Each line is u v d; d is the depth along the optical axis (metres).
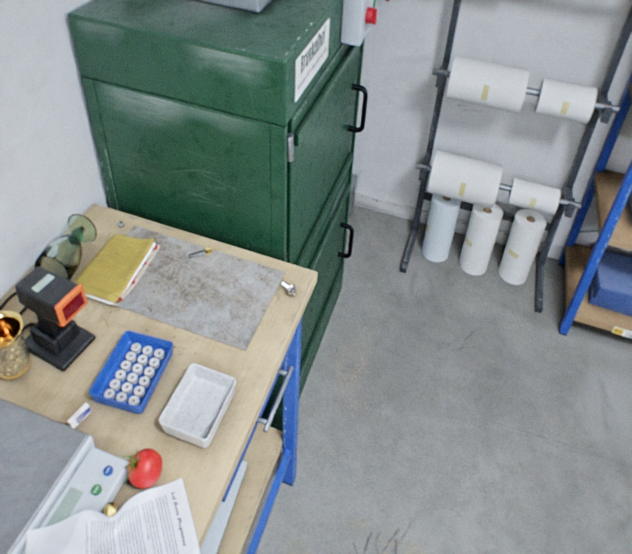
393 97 2.677
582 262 2.654
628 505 1.960
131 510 0.970
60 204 1.475
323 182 1.796
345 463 2.014
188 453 1.062
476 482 1.990
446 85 2.559
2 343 1.161
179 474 1.032
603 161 2.453
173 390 1.157
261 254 1.546
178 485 1.017
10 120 1.254
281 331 1.281
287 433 1.766
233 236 1.545
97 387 1.135
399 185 2.937
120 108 1.427
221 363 1.210
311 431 2.097
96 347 1.225
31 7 1.245
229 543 1.583
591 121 2.313
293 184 1.465
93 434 1.080
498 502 1.943
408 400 2.214
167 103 1.367
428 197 2.789
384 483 1.970
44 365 1.186
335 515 1.883
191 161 1.444
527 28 2.312
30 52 1.268
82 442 1.009
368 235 2.912
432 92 2.599
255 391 1.165
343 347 2.383
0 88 1.210
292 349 1.524
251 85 1.257
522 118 2.524
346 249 2.827
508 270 2.681
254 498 1.676
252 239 1.526
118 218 1.534
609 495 1.981
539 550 1.836
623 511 1.944
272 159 1.351
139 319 1.286
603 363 2.394
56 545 0.901
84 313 1.291
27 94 1.285
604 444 2.122
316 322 2.202
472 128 2.630
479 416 2.180
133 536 0.951
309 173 1.600
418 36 2.480
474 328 2.497
